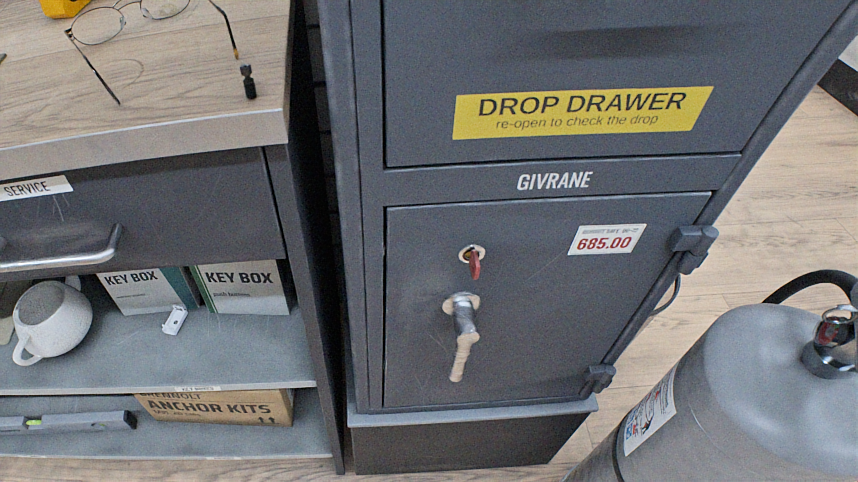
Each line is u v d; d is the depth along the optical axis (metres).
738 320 0.498
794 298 1.153
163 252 0.496
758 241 1.269
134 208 0.448
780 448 0.426
